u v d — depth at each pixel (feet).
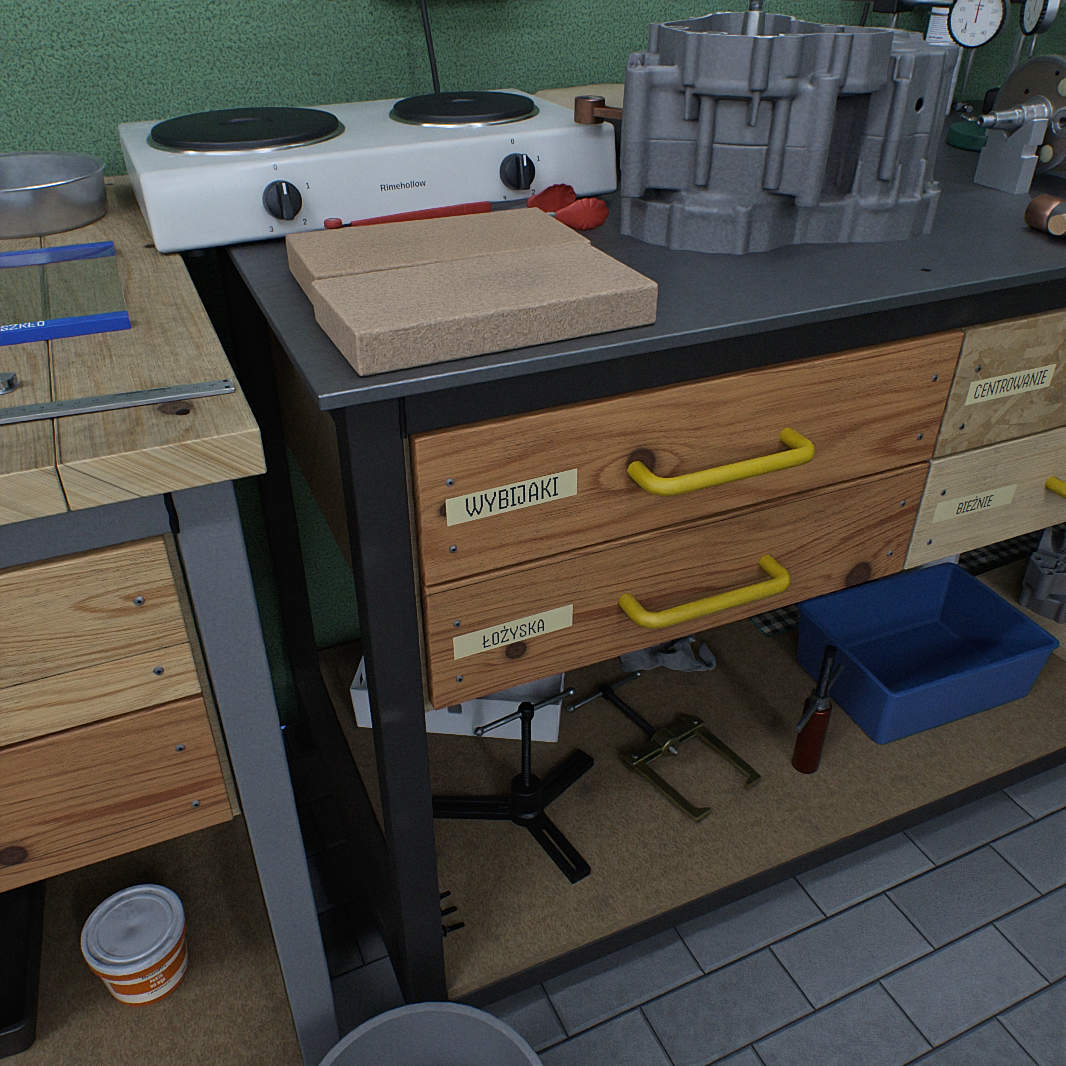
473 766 4.378
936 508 3.194
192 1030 3.351
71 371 2.111
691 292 2.555
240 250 2.843
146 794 2.320
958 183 3.560
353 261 2.427
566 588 2.684
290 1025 3.368
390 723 2.670
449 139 3.003
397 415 2.188
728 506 2.784
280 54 3.633
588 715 4.656
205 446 1.863
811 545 3.028
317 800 4.905
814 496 2.915
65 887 3.833
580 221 2.998
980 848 4.660
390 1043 2.972
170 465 1.854
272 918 2.733
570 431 2.412
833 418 2.777
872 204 2.868
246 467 1.921
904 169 2.861
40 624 1.982
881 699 4.348
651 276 2.662
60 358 2.170
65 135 3.482
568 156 3.153
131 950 3.306
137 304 2.461
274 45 3.610
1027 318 2.915
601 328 2.293
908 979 4.086
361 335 2.037
